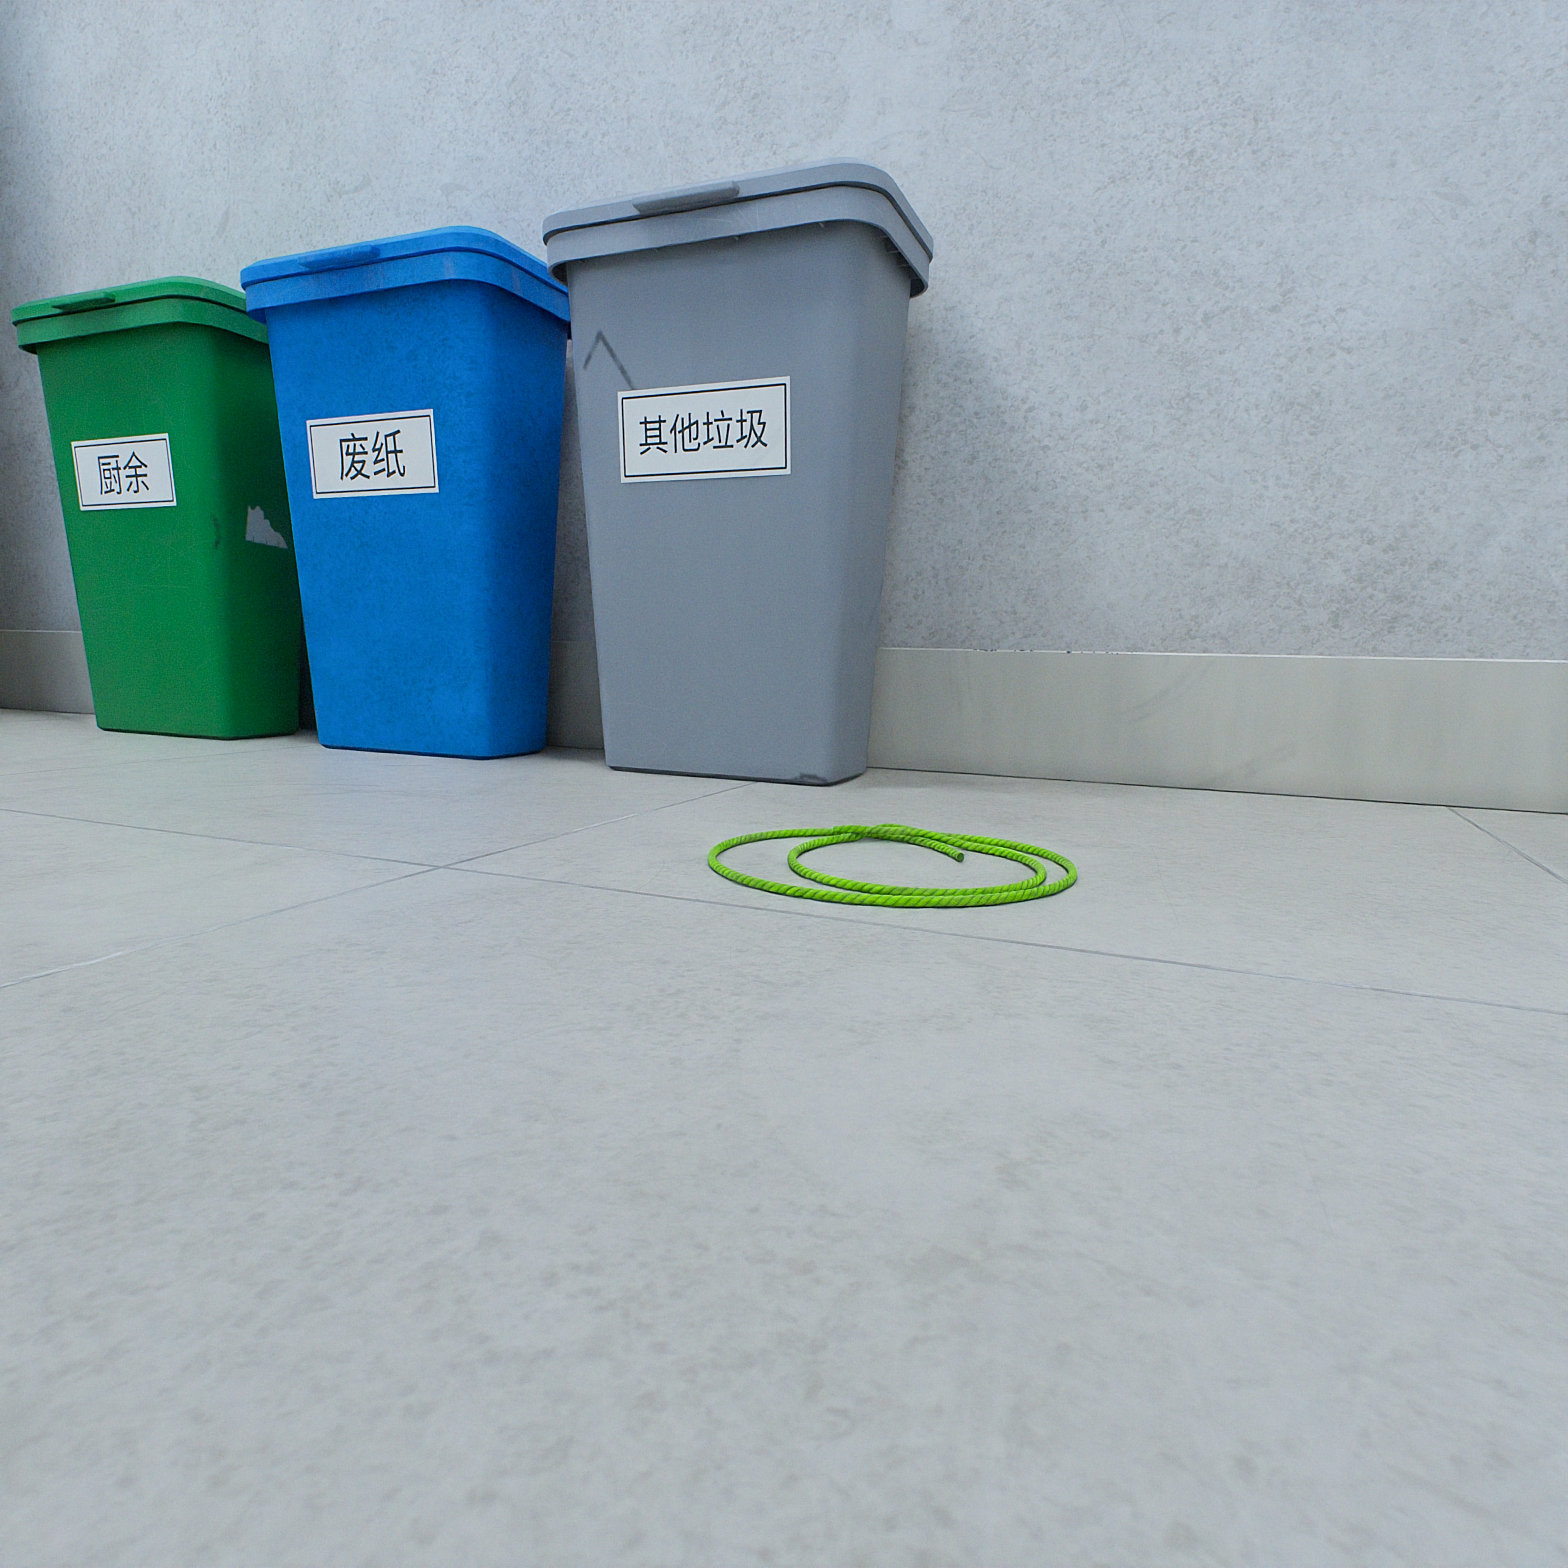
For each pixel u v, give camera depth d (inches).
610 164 44.14
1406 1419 6.51
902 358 37.36
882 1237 8.41
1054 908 19.49
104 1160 9.35
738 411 34.71
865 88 39.51
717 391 34.87
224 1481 5.82
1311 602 35.64
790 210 32.22
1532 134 31.73
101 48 55.16
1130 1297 7.69
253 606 48.06
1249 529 36.12
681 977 14.92
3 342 61.22
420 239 37.73
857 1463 6.06
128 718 50.06
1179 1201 9.07
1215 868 23.55
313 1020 12.91
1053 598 39.04
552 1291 7.60
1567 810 33.23
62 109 56.89
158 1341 6.96
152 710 49.26
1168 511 37.09
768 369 34.04
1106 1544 5.54
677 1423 6.34
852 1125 10.38
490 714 41.74
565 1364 6.83
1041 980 15.15
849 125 39.92
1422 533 34.11
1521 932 18.48
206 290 43.47
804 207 32.03
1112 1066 12.03
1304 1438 6.33
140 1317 7.21
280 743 47.12
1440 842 27.62
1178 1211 8.90
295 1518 5.59
